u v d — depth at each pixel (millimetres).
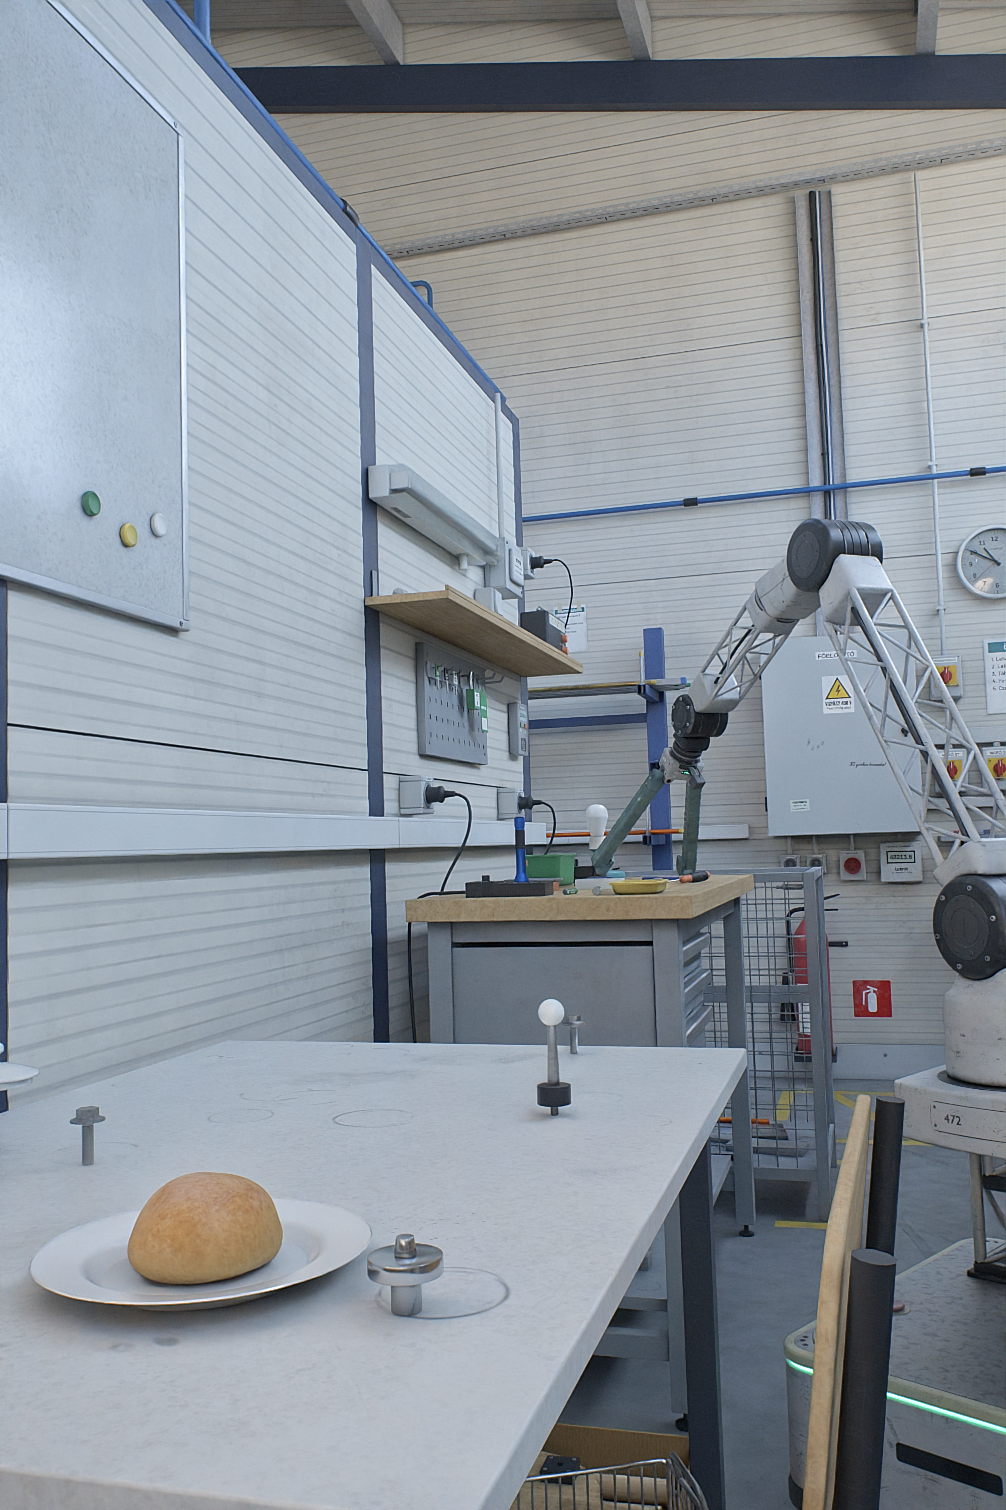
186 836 1643
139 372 1644
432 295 5843
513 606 3413
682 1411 2120
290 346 2124
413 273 5939
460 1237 818
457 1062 1484
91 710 1523
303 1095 1311
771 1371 2348
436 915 2265
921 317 5268
